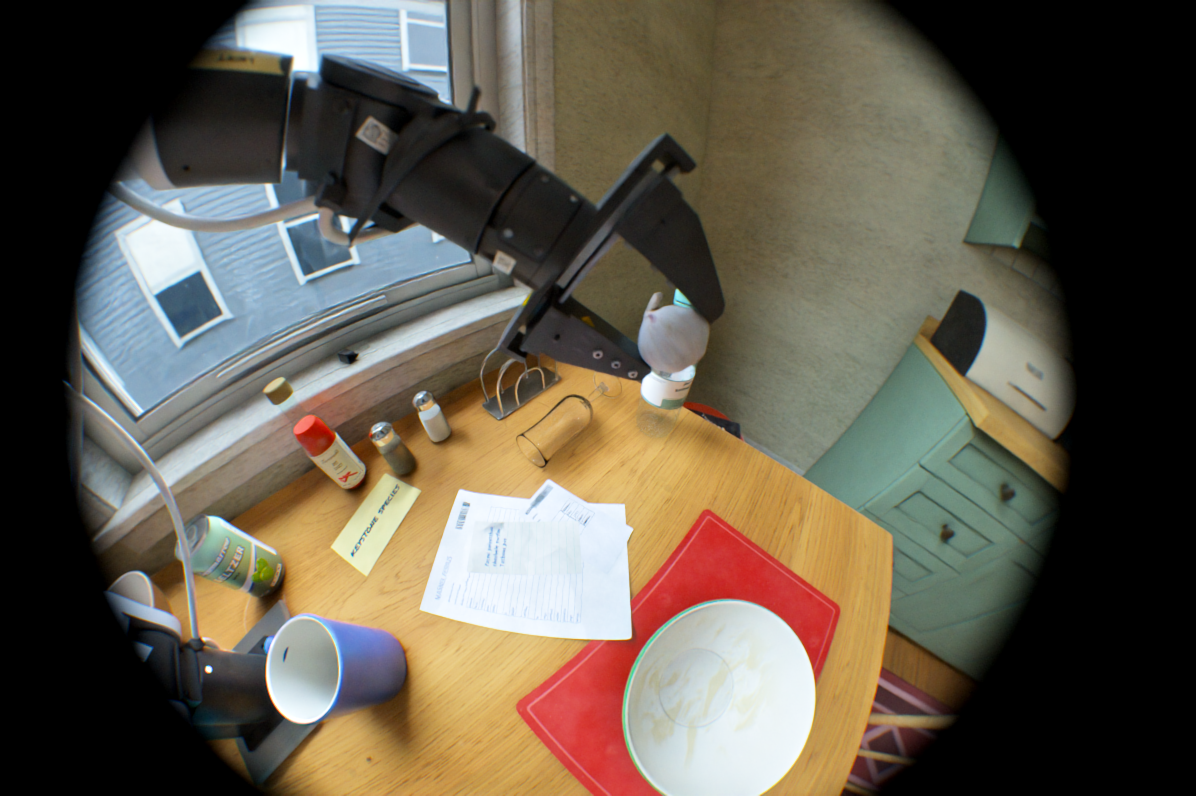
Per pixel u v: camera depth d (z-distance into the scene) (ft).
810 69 0.924
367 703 0.282
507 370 1.641
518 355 0.529
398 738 0.289
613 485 1.008
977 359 0.652
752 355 3.203
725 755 0.230
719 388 3.862
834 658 0.378
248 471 0.735
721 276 3.023
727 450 1.119
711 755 0.241
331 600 0.558
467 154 0.242
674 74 1.331
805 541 0.726
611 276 2.220
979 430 0.560
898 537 1.142
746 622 0.464
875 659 0.312
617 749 0.317
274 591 0.500
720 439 1.175
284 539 0.676
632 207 0.318
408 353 1.140
